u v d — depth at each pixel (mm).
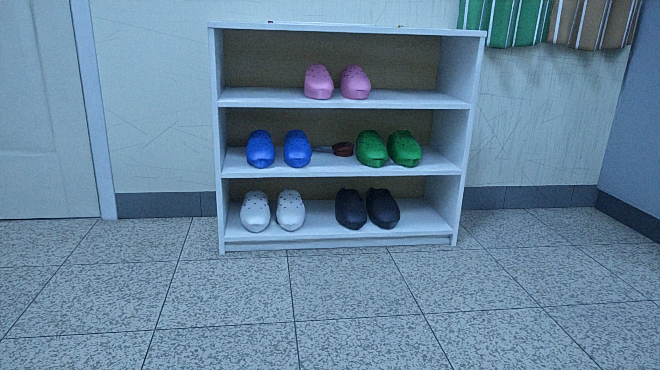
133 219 1650
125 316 1119
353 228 1475
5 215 1593
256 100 1303
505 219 1766
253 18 1489
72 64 1461
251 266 1366
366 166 1447
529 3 1548
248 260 1399
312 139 1647
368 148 1440
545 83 1709
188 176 1636
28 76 1458
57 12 1405
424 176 1760
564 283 1335
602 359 1032
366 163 1447
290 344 1043
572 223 1752
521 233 1651
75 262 1353
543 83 1708
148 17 1444
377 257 1445
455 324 1134
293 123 1618
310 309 1172
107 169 1573
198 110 1563
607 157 1830
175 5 1443
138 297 1196
